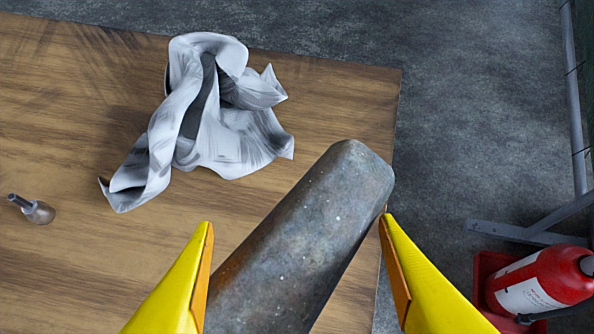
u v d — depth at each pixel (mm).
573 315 1203
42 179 504
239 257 176
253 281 171
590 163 1398
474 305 1197
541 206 1340
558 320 1199
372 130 521
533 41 1614
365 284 445
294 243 173
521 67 1565
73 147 521
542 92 1517
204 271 165
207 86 509
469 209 1341
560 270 886
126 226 477
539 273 929
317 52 1615
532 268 961
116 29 599
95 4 1743
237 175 468
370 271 450
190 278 155
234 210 482
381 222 183
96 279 453
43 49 586
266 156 475
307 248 173
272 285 171
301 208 176
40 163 513
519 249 1285
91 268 458
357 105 537
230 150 454
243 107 509
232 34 1661
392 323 1205
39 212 459
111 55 579
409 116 1488
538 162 1403
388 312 1218
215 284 174
